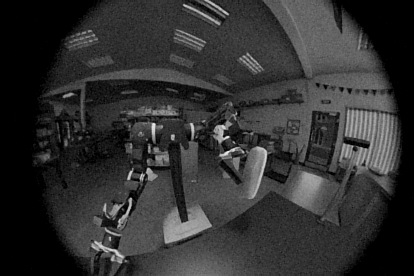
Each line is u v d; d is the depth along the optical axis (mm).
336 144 1658
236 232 311
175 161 446
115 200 188
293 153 3058
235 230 322
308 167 2466
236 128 255
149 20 915
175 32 1581
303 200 1145
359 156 975
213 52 2431
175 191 473
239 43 1879
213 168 2538
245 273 141
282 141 3354
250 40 1679
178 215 563
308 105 2367
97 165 1586
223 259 197
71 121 1998
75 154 1649
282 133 3420
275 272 121
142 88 4855
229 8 874
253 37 1552
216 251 228
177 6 785
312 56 1298
